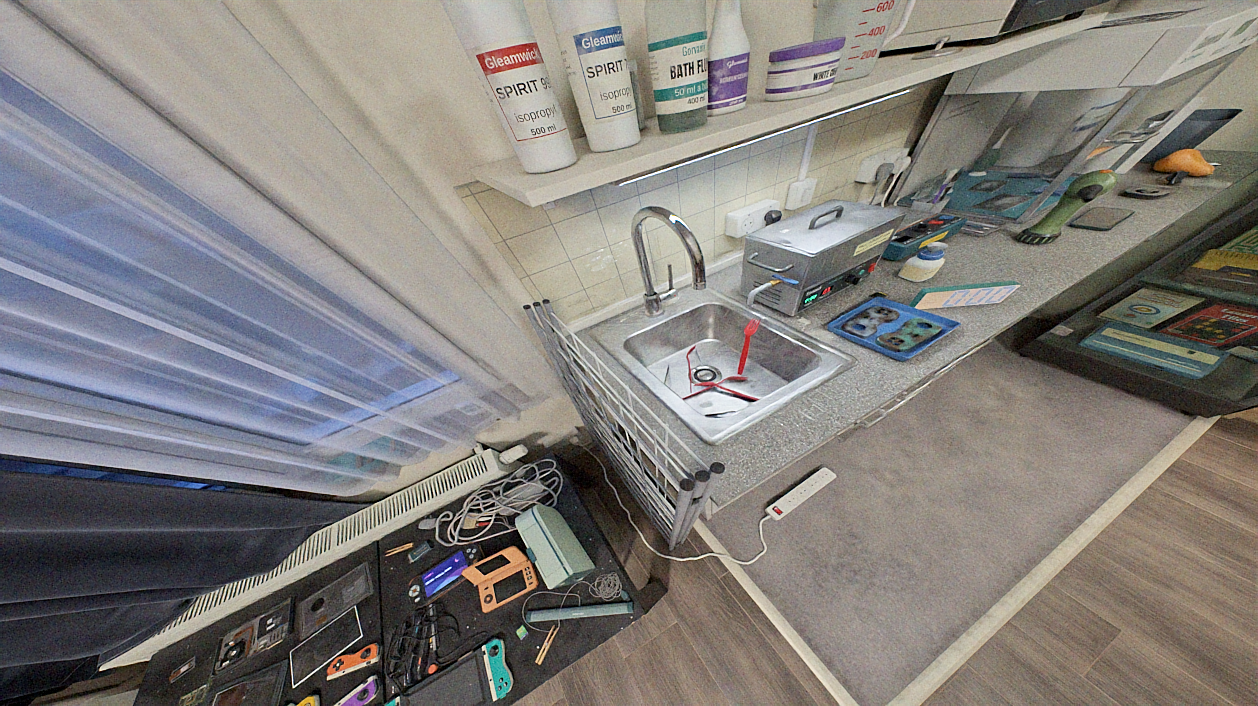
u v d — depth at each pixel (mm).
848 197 1001
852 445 1265
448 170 479
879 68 534
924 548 994
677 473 746
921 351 609
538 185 339
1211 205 1042
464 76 416
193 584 704
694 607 983
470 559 801
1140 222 780
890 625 884
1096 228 782
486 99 442
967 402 1315
